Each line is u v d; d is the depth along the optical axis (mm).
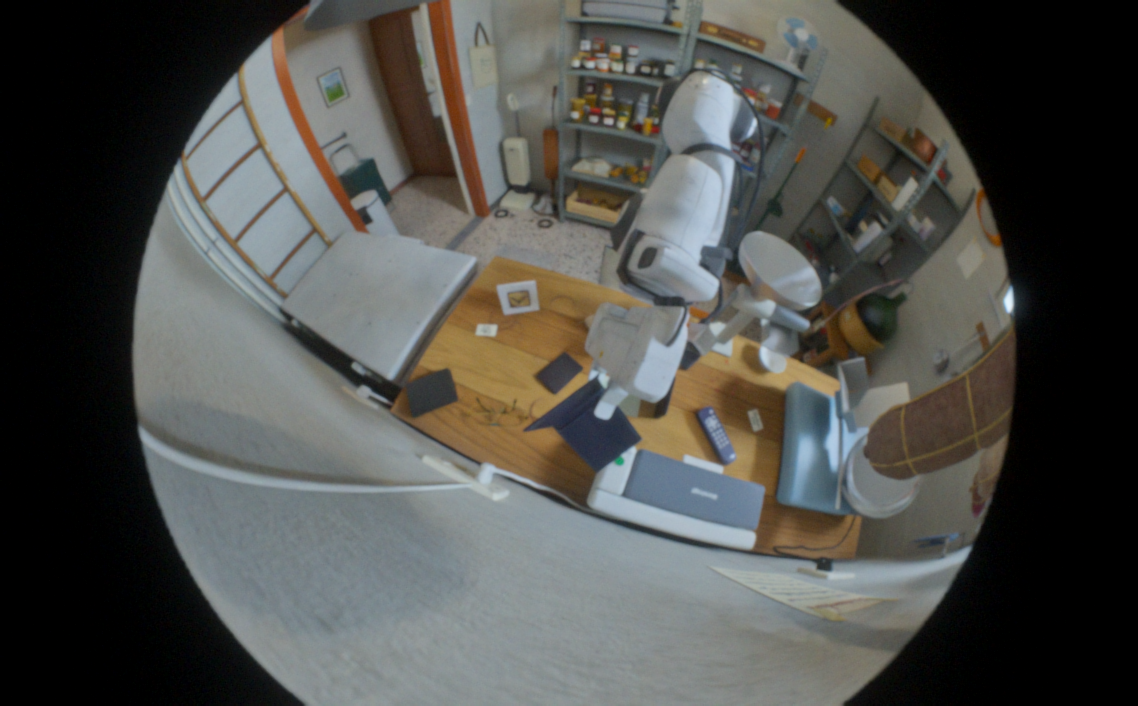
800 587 177
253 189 467
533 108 1638
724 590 170
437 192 2546
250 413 88
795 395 559
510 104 1522
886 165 766
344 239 938
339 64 946
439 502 180
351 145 1656
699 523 421
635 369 194
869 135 708
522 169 2043
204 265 279
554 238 2138
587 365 650
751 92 834
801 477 457
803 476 458
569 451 555
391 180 2465
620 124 1328
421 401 568
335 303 762
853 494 379
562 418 289
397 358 673
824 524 451
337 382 526
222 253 438
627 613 104
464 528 152
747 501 435
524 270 789
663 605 123
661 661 61
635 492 450
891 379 836
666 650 70
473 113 1460
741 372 654
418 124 2037
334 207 925
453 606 66
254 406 99
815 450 484
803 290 428
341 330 710
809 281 424
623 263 243
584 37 1022
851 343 994
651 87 1249
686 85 273
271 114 336
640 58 1080
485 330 684
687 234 235
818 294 388
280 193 590
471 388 612
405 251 877
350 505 94
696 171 222
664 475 464
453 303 842
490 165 1973
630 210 292
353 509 93
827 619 81
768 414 599
